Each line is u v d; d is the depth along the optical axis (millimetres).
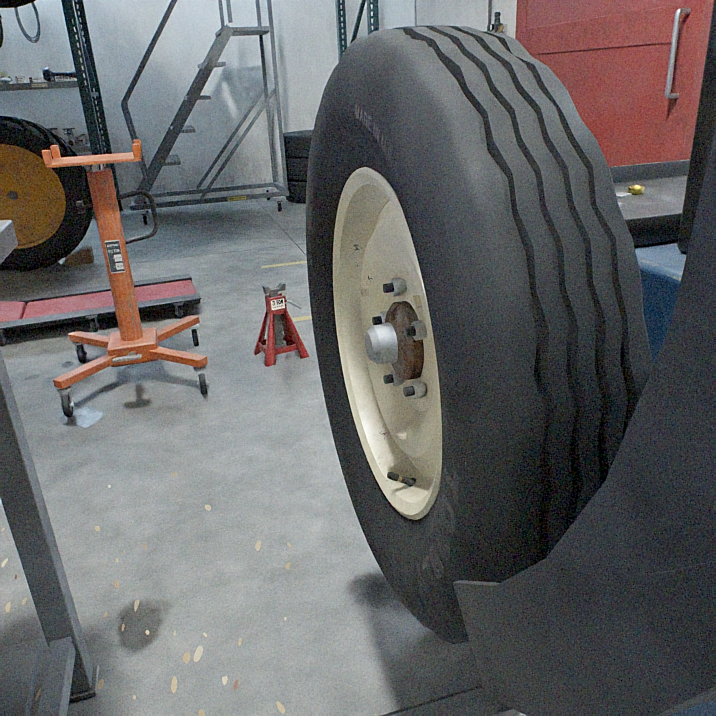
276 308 2602
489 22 4137
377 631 1336
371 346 806
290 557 1556
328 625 1356
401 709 1170
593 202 513
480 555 555
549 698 318
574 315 485
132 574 1527
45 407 2362
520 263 484
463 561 580
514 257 485
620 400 500
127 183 6291
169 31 5920
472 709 1162
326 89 800
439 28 634
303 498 1773
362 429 982
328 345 1057
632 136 3054
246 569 1525
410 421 848
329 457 1959
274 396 2357
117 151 6163
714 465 187
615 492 232
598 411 496
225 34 5091
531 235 485
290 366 2598
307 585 1467
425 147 533
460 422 531
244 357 2706
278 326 2649
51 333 3088
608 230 506
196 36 5997
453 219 504
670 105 2790
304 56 6322
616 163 3191
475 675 1227
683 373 191
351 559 1539
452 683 1213
